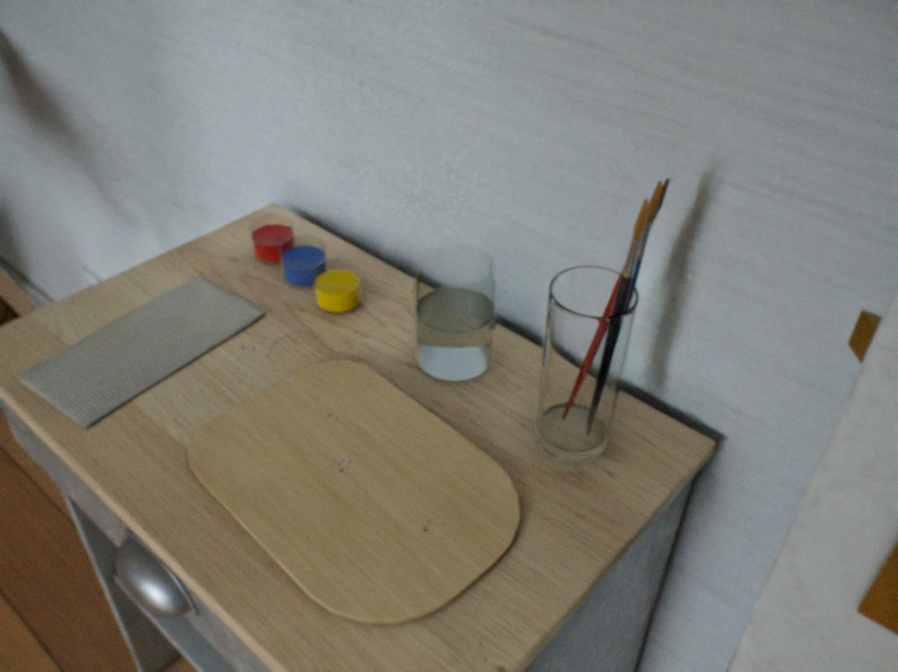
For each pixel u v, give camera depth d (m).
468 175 0.748
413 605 0.542
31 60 1.296
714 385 0.669
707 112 0.561
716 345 0.648
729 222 0.589
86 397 0.690
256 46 0.876
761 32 0.511
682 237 0.622
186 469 0.638
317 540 0.581
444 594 0.549
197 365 0.734
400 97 0.761
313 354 0.749
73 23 1.139
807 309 0.580
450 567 0.566
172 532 0.590
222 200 1.087
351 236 0.922
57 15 1.161
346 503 0.608
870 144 0.499
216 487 0.618
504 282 0.784
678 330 0.667
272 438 0.658
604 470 0.645
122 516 0.612
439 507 0.606
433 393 0.711
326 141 0.870
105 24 1.078
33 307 1.084
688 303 0.648
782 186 0.549
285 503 0.607
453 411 0.694
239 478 0.625
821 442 0.624
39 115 1.381
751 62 0.524
